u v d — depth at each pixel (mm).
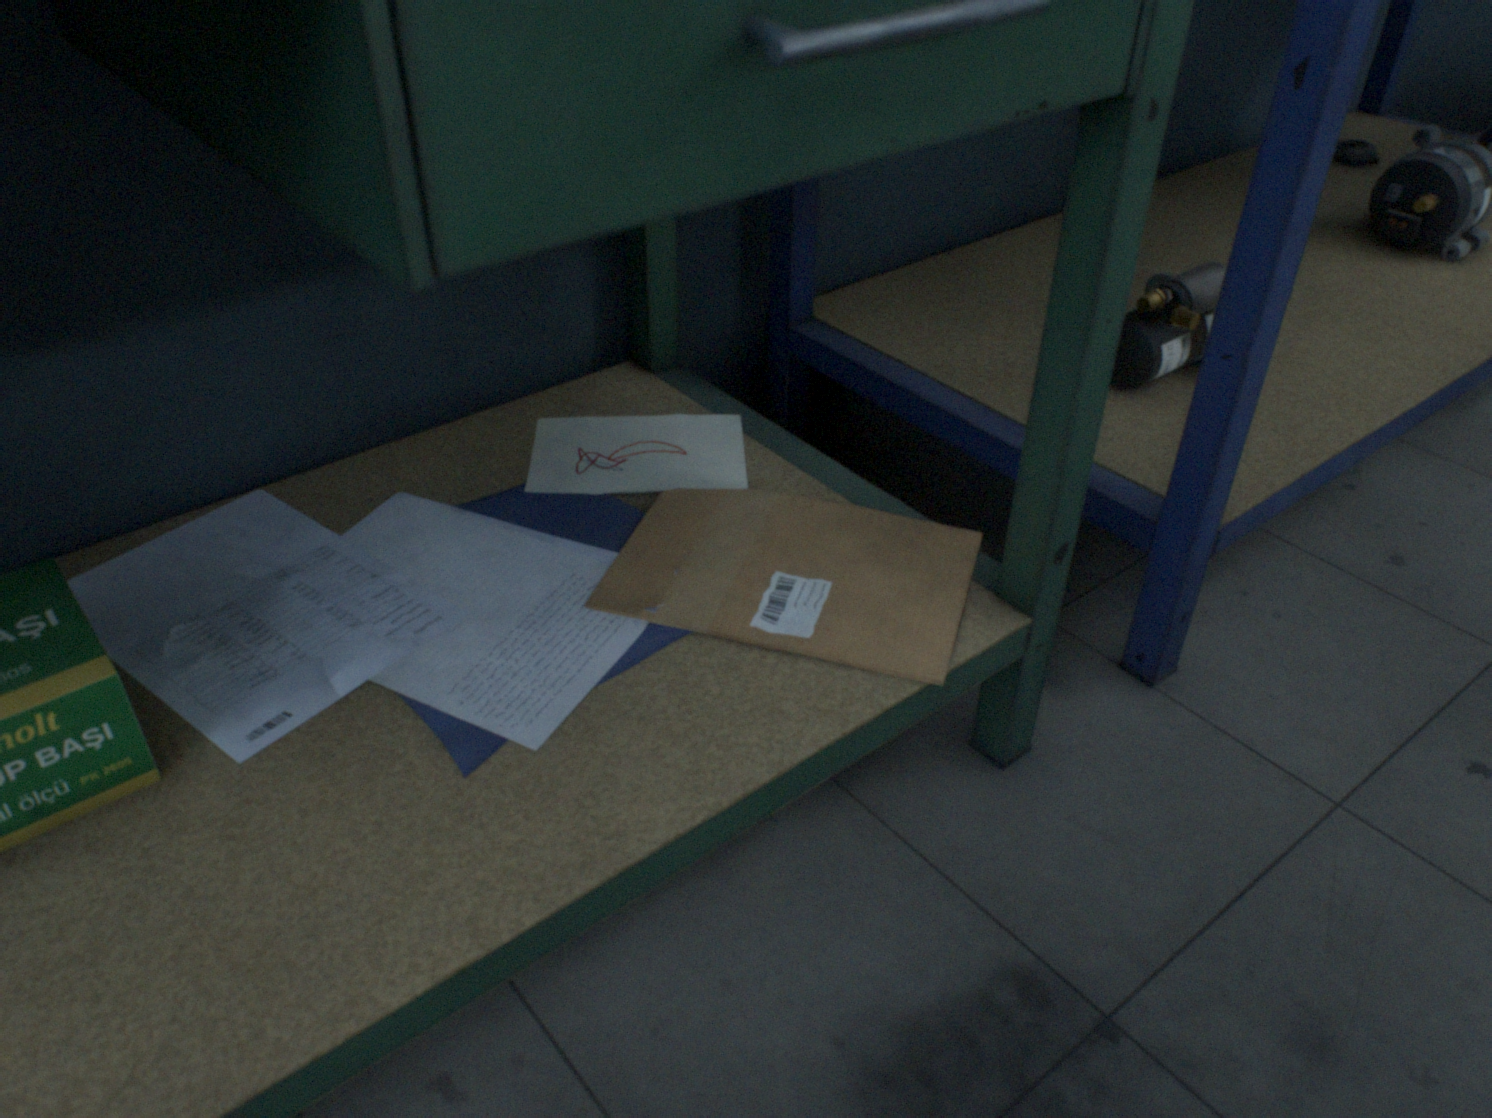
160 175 957
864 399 1615
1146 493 1111
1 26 844
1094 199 762
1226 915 939
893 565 1004
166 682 884
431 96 433
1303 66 822
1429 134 1580
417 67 424
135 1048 648
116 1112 619
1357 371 1312
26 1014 664
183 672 893
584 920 751
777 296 1390
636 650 919
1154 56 702
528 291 1234
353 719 856
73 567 998
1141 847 994
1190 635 1218
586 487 1102
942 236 1621
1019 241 1611
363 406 1175
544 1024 857
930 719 1115
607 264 1283
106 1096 626
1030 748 1080
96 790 777
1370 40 2125
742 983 886
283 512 1067
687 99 505
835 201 1458
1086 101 682
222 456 1105
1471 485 1455
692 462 1141
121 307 985
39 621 787
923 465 1479
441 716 858
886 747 1085
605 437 1178
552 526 1053
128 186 945
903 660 907
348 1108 805
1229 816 1022
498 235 478
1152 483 1122
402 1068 829
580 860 755
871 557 1012
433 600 963
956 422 1231
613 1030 854
